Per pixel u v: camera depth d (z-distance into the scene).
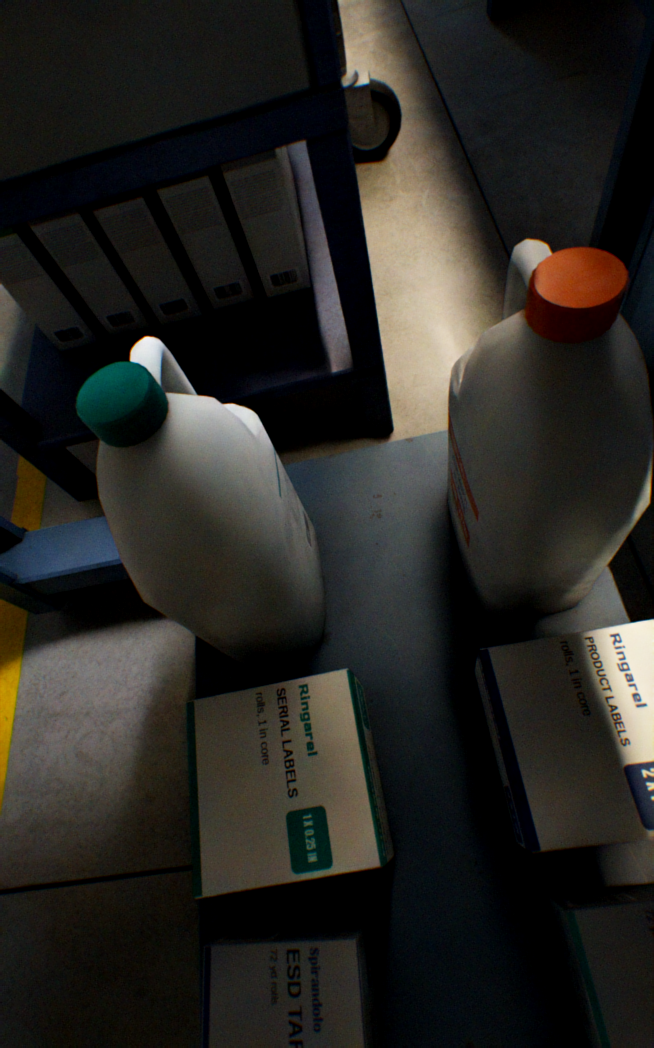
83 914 0.571
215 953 0.358
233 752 0.397
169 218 0.667
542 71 1.055
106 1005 0.532
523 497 0.308
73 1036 0.526
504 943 0.379
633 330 0.379
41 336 0.779
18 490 0.848
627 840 0.330
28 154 0.402
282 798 0.377
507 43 1.120
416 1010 0.372
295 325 0.688
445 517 0.528
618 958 0.318
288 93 0.388
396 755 0.444
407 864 0.410
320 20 0.354
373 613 0.500
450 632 0.479
